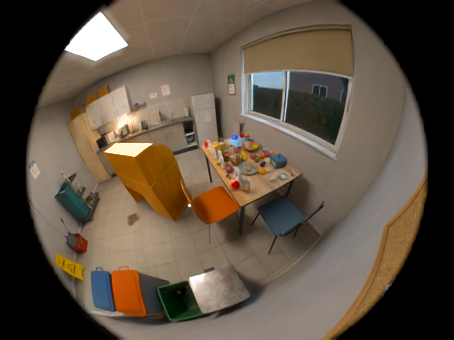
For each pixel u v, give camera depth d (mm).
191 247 1232
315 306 112
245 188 940
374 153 452
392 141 262
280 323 121
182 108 2913
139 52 1141
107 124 2035
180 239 1312
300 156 1283
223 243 1279
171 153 1322
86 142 1524
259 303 391
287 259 1016
